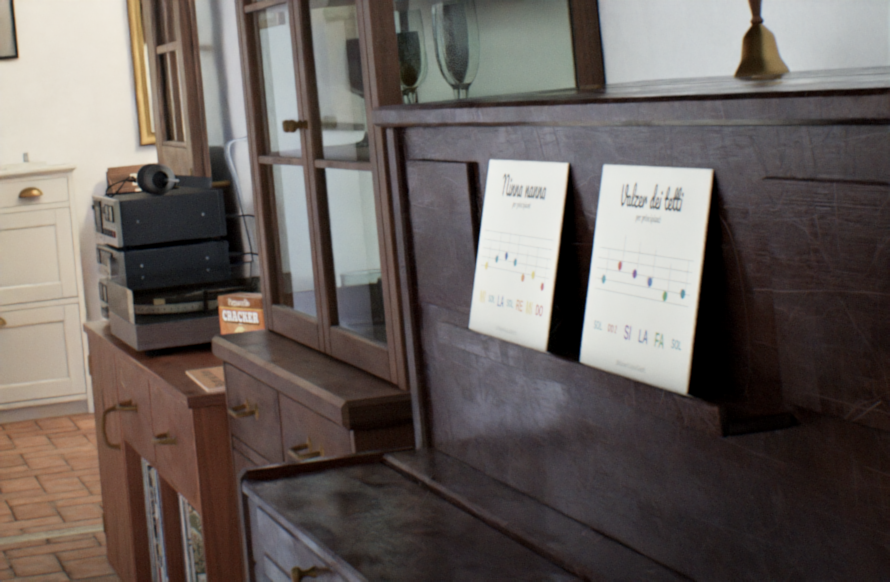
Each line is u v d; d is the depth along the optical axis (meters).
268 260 3.893
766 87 1.824
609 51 3.087
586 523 2.246
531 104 2.224
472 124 2.431
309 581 2.396
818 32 2.448
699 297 1.903
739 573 1.871
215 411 4.098
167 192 5.281
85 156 9.562
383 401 3.002
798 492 1.741
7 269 9.204
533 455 2.398
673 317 1.883
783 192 1.700
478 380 2.576
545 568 2.118
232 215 5.334
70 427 8.900
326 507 2.524
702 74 2.775
